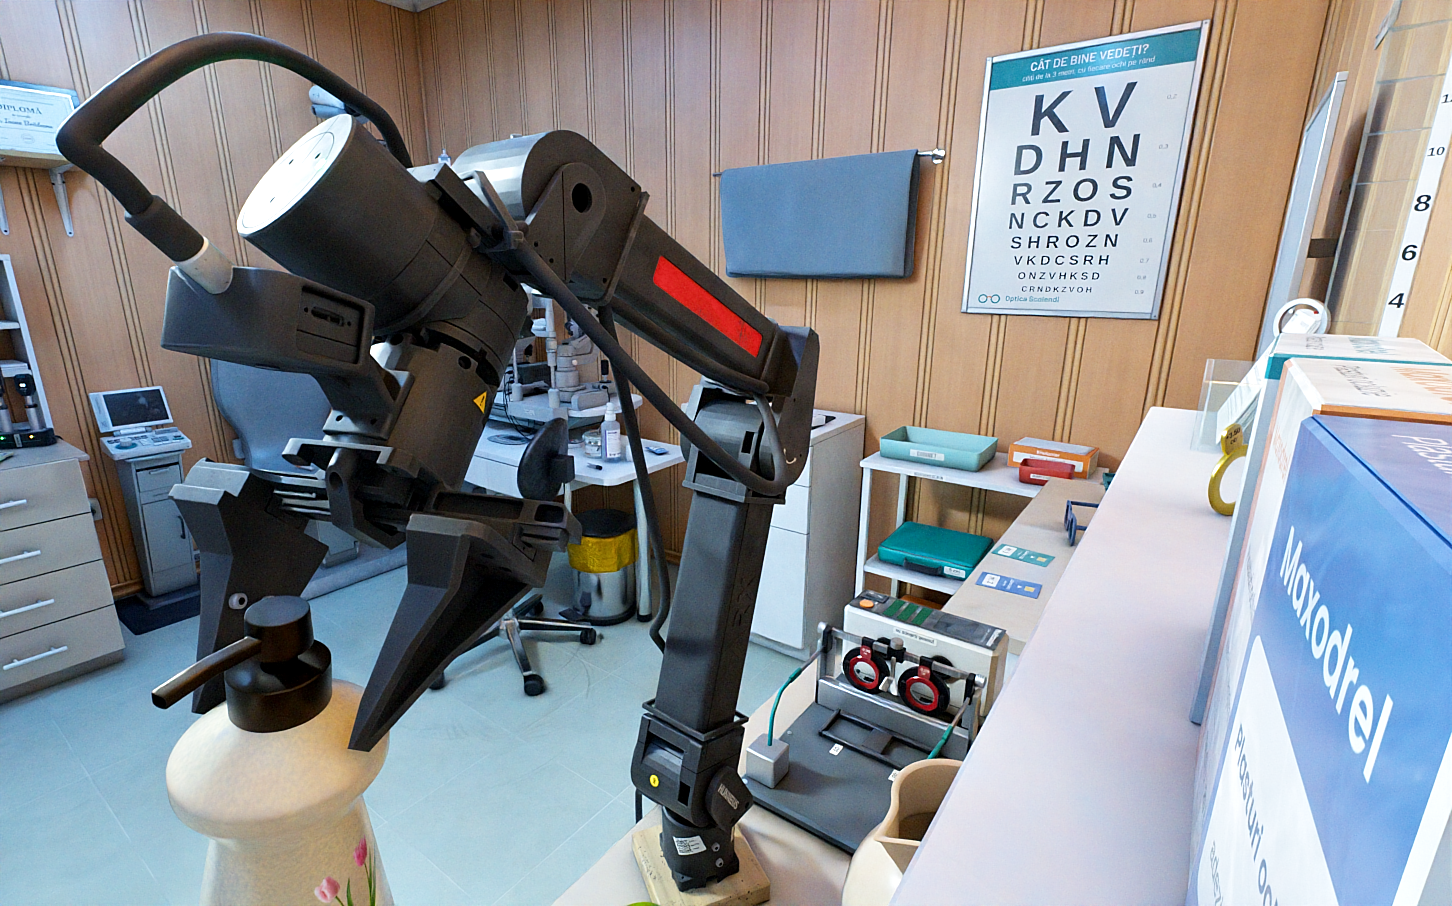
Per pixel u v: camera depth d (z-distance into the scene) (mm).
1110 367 1942
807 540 2184
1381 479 66
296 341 207
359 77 3271
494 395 308
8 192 2399
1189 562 298
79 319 2602
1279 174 1645
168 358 2845
